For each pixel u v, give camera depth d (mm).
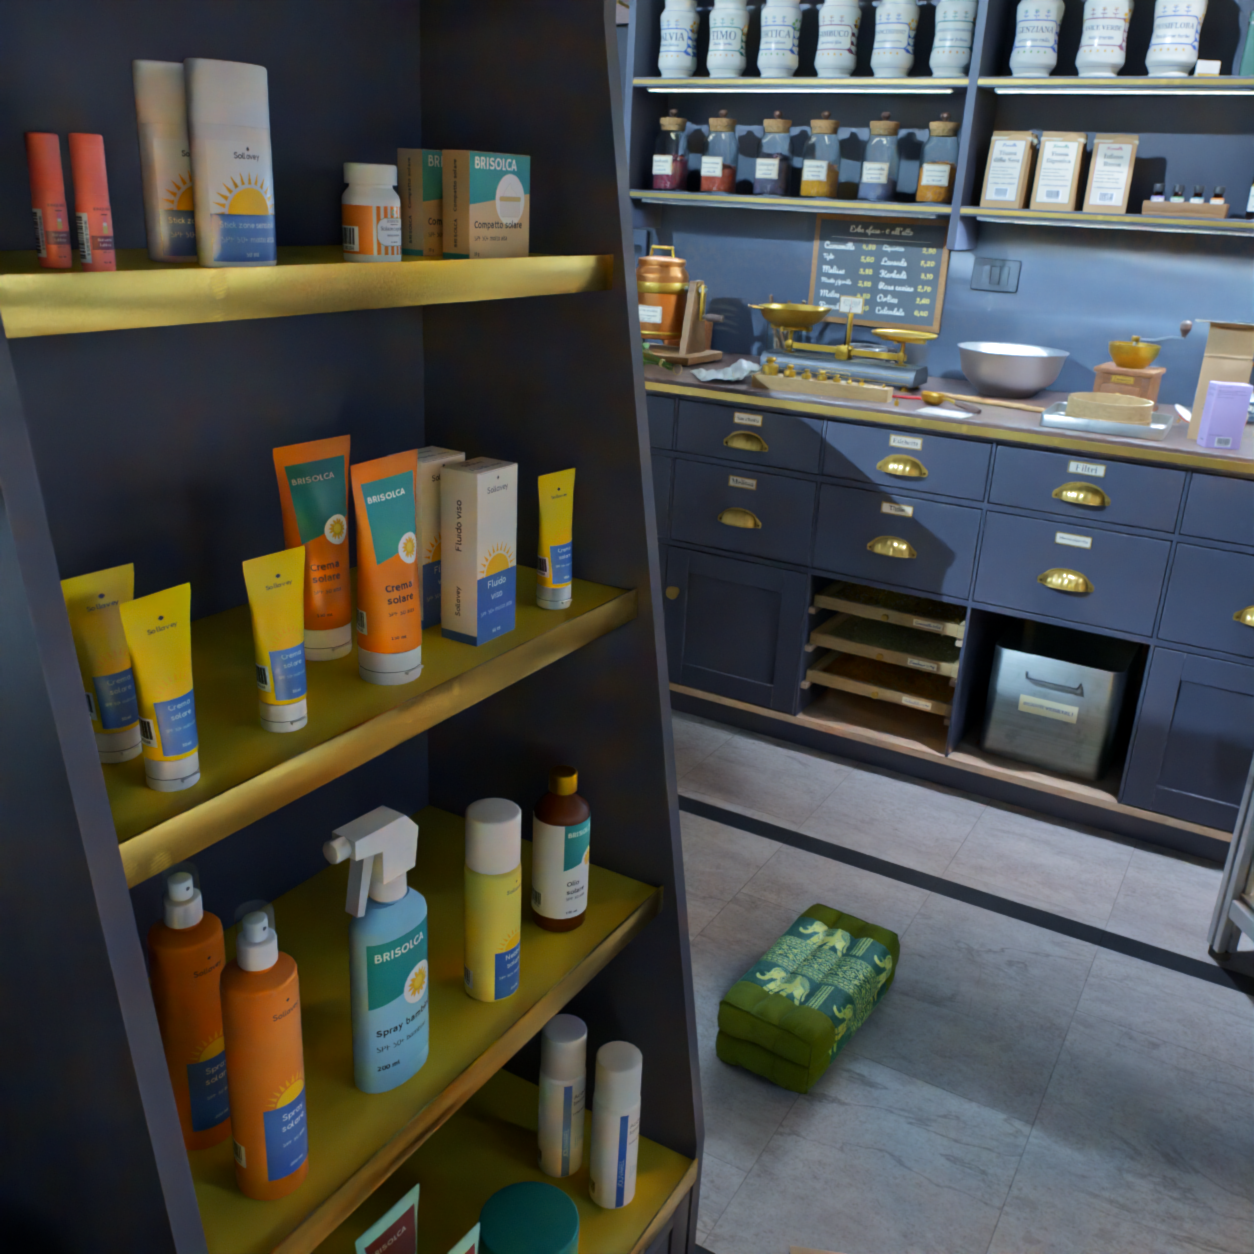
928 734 2919
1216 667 2441
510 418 1068
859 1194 1680
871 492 2717
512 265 856
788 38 2956
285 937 1027
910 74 2967
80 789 574
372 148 987
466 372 1078
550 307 1014
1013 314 2995
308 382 981
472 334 1063
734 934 2259
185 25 812
